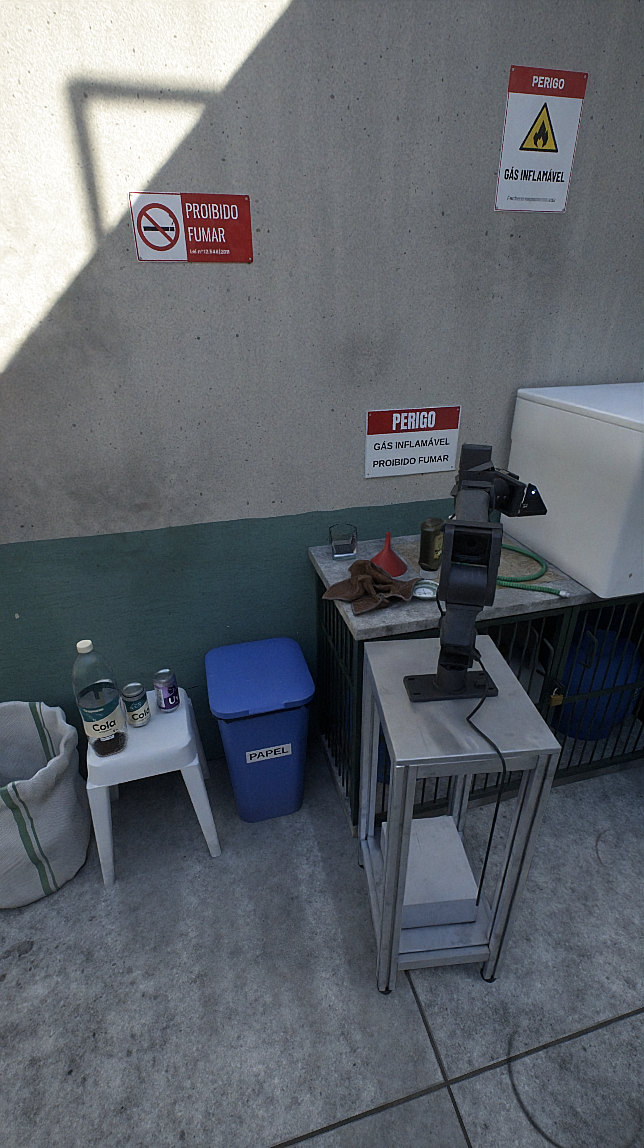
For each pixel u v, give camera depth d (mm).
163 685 1538
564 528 1515
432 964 1287
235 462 1537
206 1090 1174
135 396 1391
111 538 1541
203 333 1367
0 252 1189
